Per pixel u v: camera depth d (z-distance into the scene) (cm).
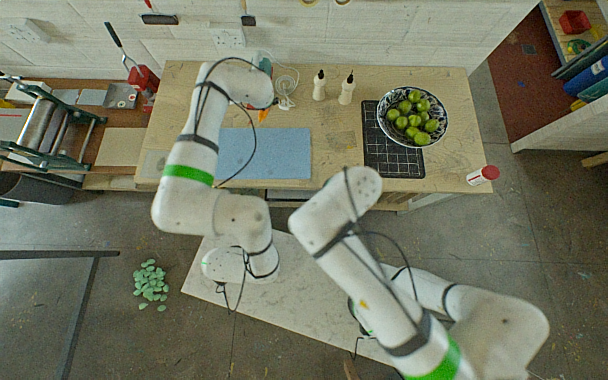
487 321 43.9
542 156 202.5
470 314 49.0
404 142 104.1
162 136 110.2
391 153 107.0
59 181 157.8
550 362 156.4
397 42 109.9
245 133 110.1
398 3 93.0
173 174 52.3
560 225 184.2
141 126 130.1
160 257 177.4
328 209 43.9
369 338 92.1
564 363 156.2
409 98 107.2
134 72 116.8
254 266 71.2
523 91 223.3
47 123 110.7
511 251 178.3
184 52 119.7
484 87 224.8
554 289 170.1
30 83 132.8
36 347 159.6
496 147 205.2
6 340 160.9
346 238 43.4
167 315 165.4
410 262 176.0
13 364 156.6
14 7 99.8
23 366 156.2
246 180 103.4
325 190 47.0
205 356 157.8
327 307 100.0
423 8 94.4
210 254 83.5
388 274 104.0
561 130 164.8
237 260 82.2
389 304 40.9
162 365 156.3
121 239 181.6
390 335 40.2
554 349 158.6
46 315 165.5
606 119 148.7
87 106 134.2
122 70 133.6
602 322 163.5
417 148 107.7
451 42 109.0
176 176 52.2
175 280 172.4
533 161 201.0
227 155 106.7
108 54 122.7
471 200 190.6
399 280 81.0
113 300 168.4
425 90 108.5
